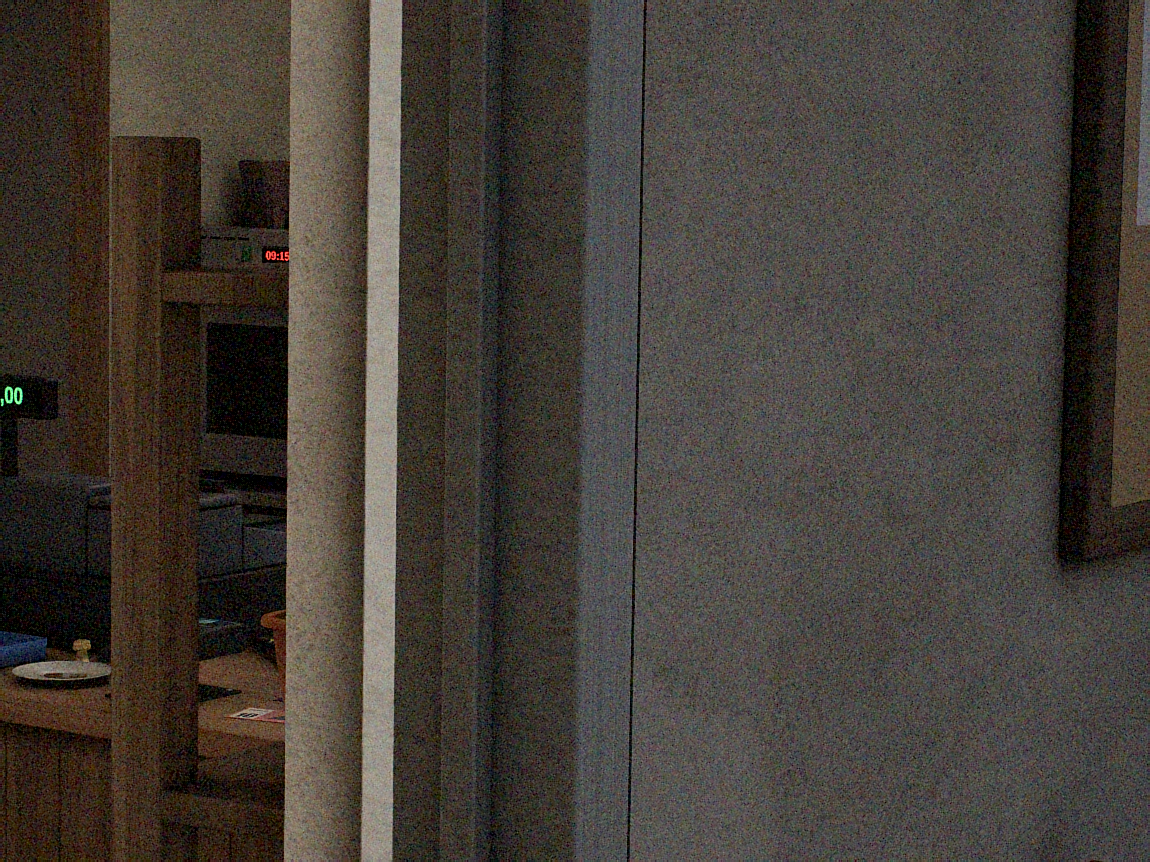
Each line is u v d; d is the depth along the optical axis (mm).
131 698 1706
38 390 3905
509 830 1228
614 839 1236
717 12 1263
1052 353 1606
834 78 1361
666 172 1235
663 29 1225
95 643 3830
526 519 1211
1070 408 1620
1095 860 1649
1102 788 1715
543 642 1211
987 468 1541
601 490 1207
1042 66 1568
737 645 1318
